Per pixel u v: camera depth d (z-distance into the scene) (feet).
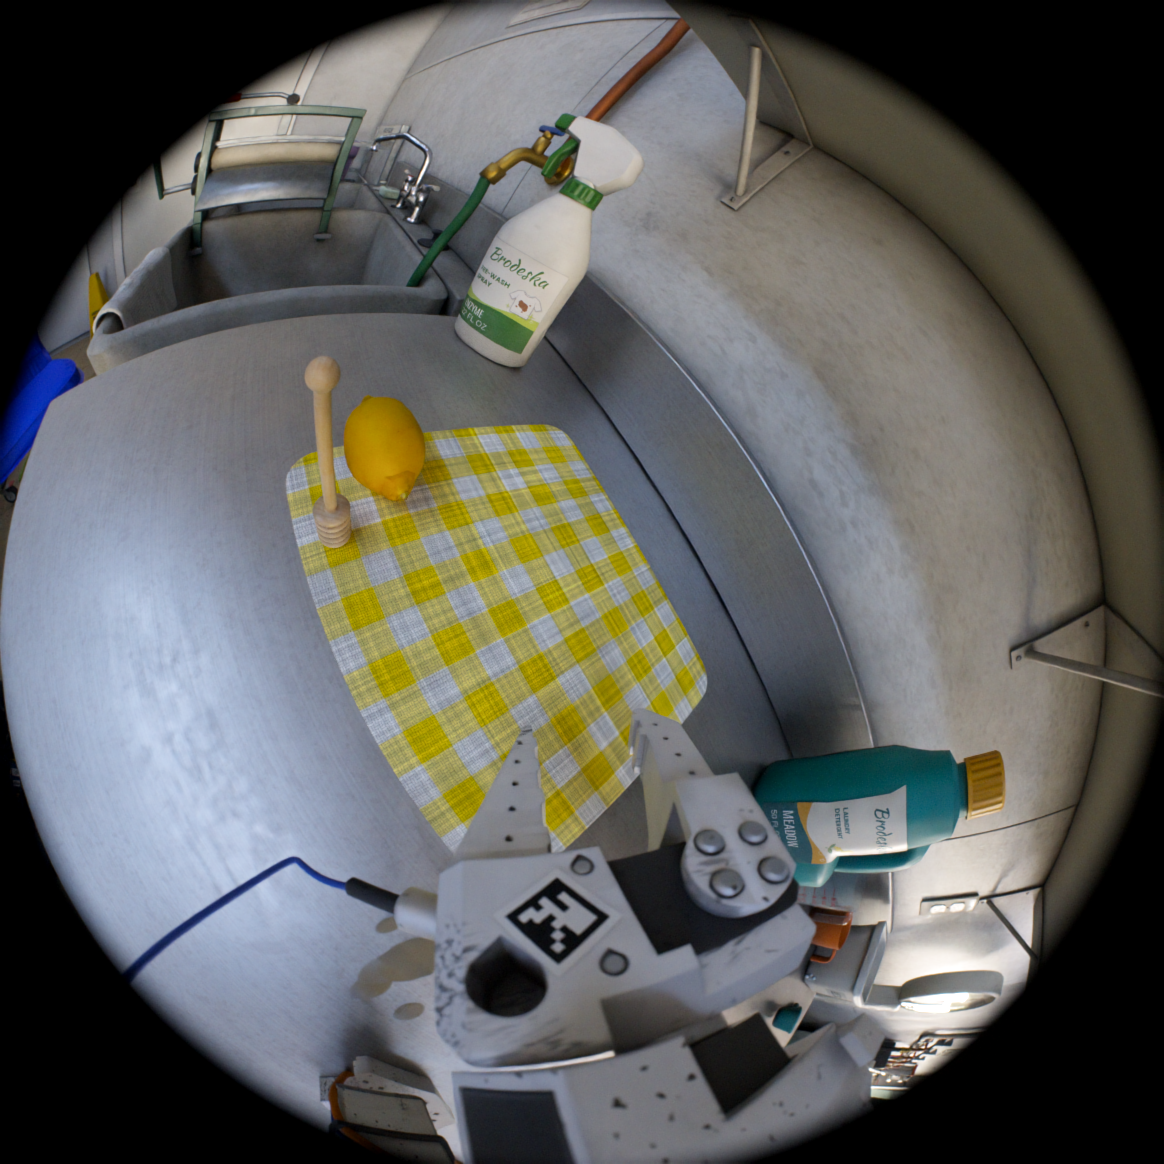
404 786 0.416
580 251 0.617
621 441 1.154
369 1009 0.169
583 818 0.551
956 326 0.295
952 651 0.585
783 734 1.076
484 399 0.844
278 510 0.443
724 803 0.189
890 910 0.696
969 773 0.344
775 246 0.536
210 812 0.211
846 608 0.845
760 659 1.063
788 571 0.900
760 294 0.658
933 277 0.265
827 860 0.566
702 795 0.199
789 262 0.541
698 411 0.920
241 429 0.417
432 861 0.386
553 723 0.603
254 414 0.441
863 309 0.476
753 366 0.791
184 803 0.185
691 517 1.084
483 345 0.889
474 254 1.242
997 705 0.452
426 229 1.350
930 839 0.358
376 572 0.520
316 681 0.405
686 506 1.083
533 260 0.631
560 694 0.636
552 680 0.639
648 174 0.594
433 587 0.574
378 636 0.486
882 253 0.334
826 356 0.625
